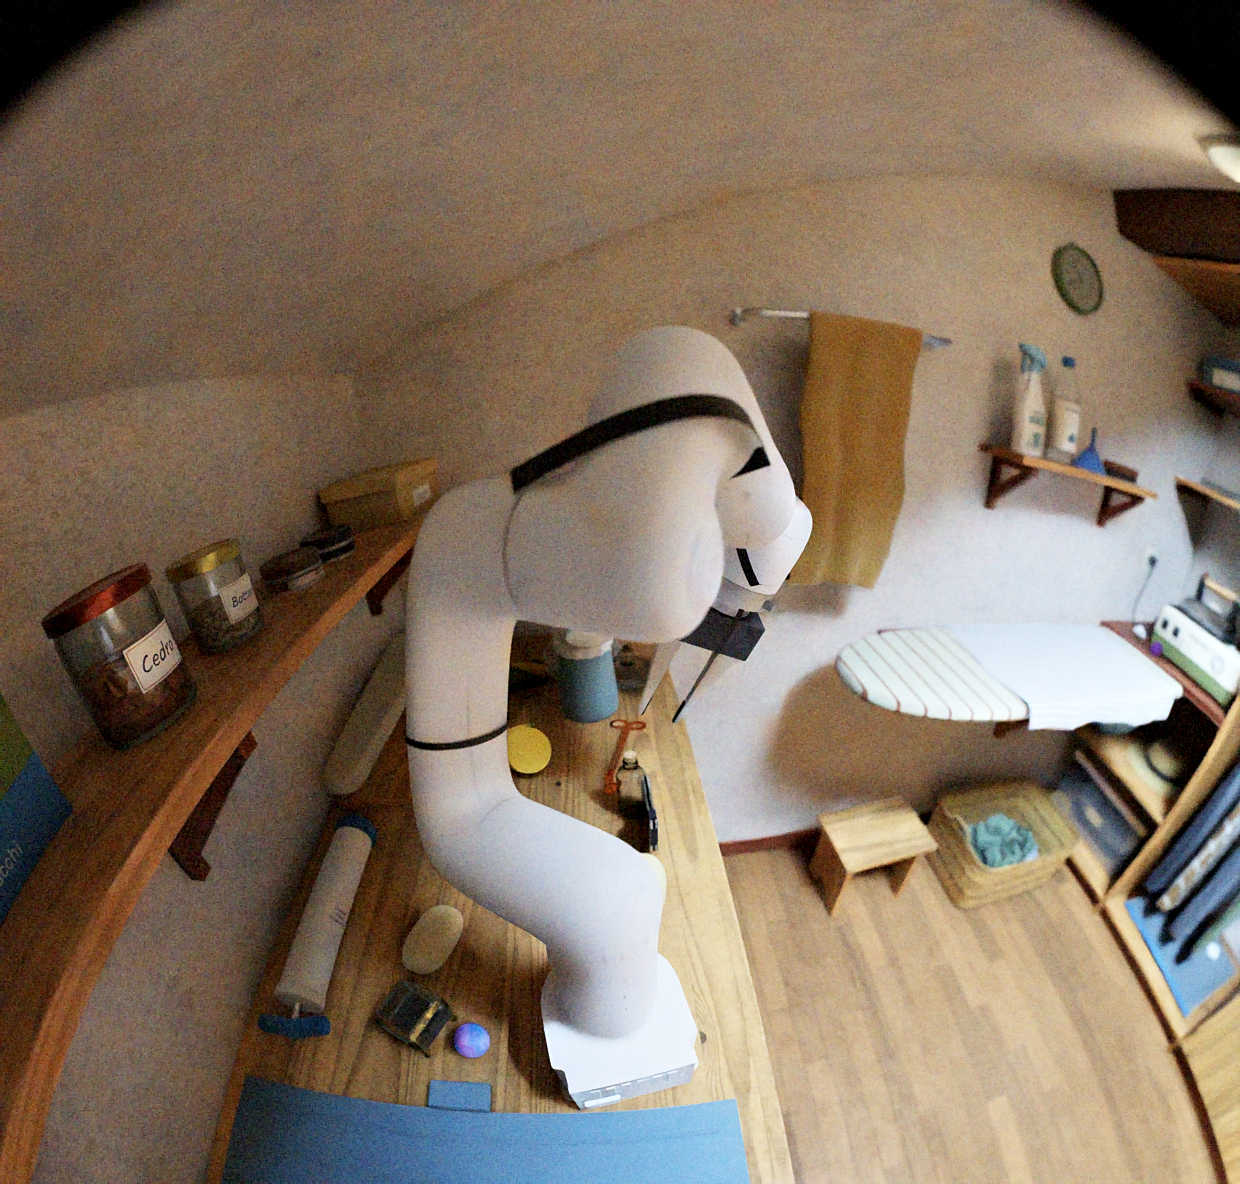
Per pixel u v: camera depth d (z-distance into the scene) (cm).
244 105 8.1
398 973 49.1
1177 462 81.4
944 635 106.9
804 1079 101.9
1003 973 112.8
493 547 22.3
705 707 129.8
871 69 17.1
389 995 42.2
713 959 49.4
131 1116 21.7
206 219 16.1
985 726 140.0
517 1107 37.3
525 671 91.7
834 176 53.9
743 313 70.7
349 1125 34.0
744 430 21.7
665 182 47.2
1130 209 34.4
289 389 58.2
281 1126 32.6
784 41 14.2
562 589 21.4
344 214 26.6
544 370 81.8
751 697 128.7
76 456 24.5
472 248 49.2
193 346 31.4
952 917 132.9
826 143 38.4
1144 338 61.5
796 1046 109.8
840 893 134.6
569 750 79.9
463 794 30.7
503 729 32.9
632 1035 36.4
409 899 57.6
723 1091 37.6
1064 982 103.4
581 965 27.7
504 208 40.6
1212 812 75.4
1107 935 110.2
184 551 41.6
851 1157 82.4
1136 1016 83.8
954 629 108.5
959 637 105.6
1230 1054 43.0
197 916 39.7
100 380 23.4
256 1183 26.8
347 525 58.7
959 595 112.4
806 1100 97.2
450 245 45.0
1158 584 107.8
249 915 48.4
